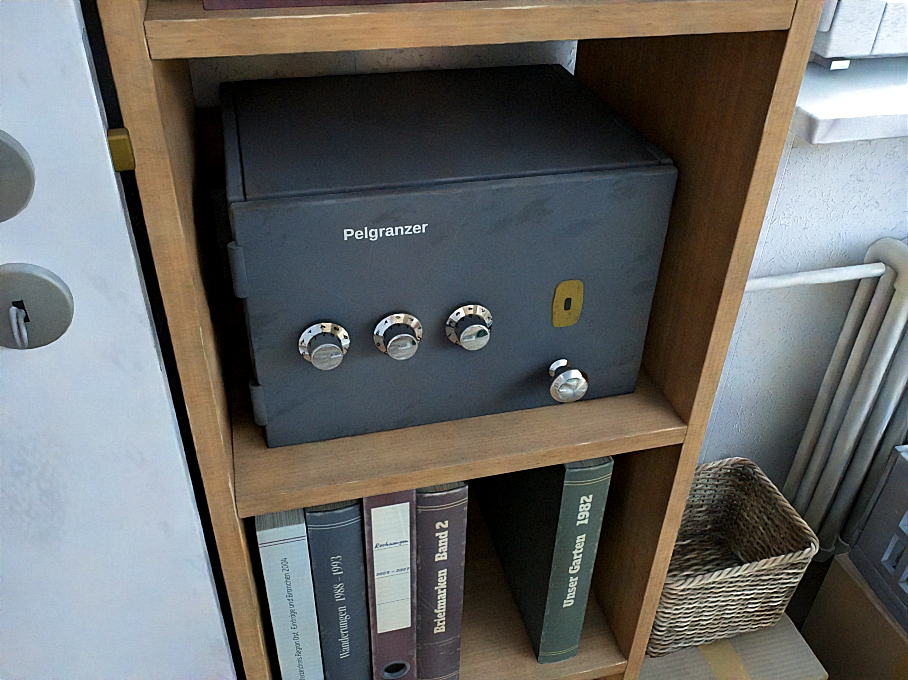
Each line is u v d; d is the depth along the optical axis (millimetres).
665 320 707
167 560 585
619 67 732
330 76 747
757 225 584
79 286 447
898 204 1078
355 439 668
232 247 541
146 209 462
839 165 1015
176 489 551
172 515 562
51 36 375
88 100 395
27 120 391
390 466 643
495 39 457
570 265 622
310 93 708
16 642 580
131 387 494
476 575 984
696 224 637
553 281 626
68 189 416
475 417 694
